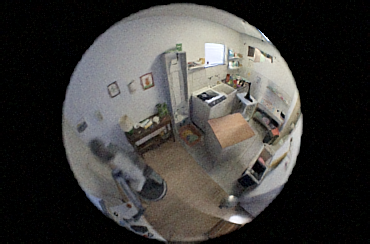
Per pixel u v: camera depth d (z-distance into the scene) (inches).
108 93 48.53
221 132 65.37
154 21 34.21
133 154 33.97
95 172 46.38
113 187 58.37
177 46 52.86
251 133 62.32
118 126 66.05
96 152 17.29
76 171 23.73
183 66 66.21
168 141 99.85
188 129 108.45
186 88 77.89
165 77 63.62
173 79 68.02
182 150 92.49
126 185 31.87
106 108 52.68
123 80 50.57
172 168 81.18
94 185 34.93
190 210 55.22
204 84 94.94
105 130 59.85
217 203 56.79
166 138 91.96
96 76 36.82
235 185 64.76
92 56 26.69
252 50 41.34
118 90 51.60
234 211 47.69
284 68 48.11
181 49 55.27
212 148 74.35
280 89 69.89
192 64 69.13
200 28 52.11
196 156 87.54
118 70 44.64
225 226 29.57
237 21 28.27
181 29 47.22
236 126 67.73
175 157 88.10
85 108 41.00
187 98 84.05
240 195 54.54
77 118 38.38
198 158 86.09
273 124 85.67
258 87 100.03
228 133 64.35
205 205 57.12
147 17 29.26
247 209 42.09
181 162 84.60
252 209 36.42
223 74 102.79
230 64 91.43
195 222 46.65
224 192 62.50
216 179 71.47
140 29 34.41
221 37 66.90
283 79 58.65
